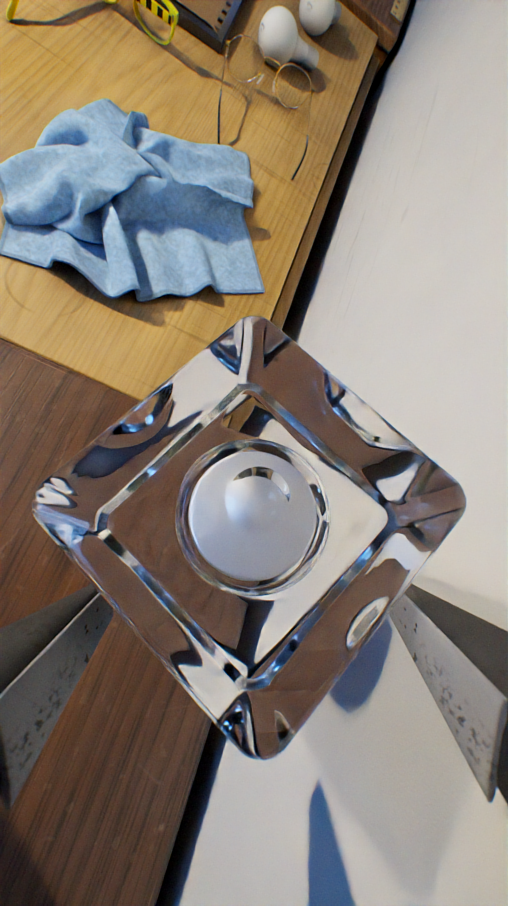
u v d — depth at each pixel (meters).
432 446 0.168
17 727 0.055
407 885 0.103
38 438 0.215
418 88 0.463
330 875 0.126
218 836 0.194
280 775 0.170
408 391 0.204
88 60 0.421
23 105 0.379
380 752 0.128
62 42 0.413
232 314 0.422
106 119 0.406
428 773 0.110
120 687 0.204
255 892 0.154
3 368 0.216
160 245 0.398
